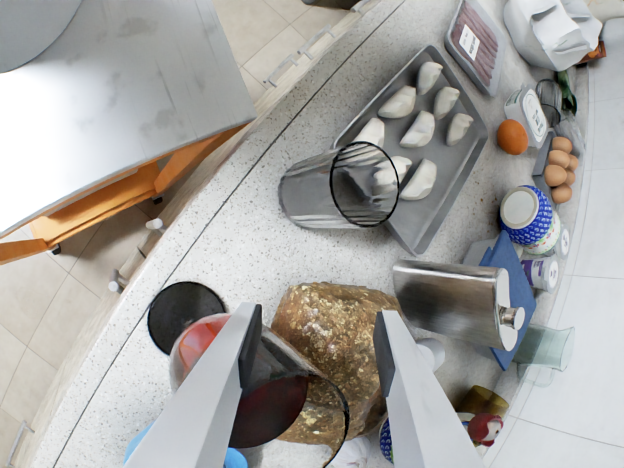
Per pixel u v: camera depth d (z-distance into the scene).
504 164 0.539
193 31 0.281
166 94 0.274
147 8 0.258
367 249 0.392
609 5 0.529
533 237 0.456
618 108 0.652
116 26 0.245
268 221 0.336
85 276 0.937
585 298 0.514
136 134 0.263
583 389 0.412
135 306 0.277
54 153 0.229
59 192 0.233
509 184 0.546
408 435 0.072
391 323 0.116
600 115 0.703
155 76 0.268
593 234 0.571
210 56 0.291
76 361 0.514
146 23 0.259
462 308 0.325
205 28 0.287
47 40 0.208
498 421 0.323
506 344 0.300
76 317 0.917
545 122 0.561
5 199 0.208
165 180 0.679
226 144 0.765
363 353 0.288
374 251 0.397
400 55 0.421
